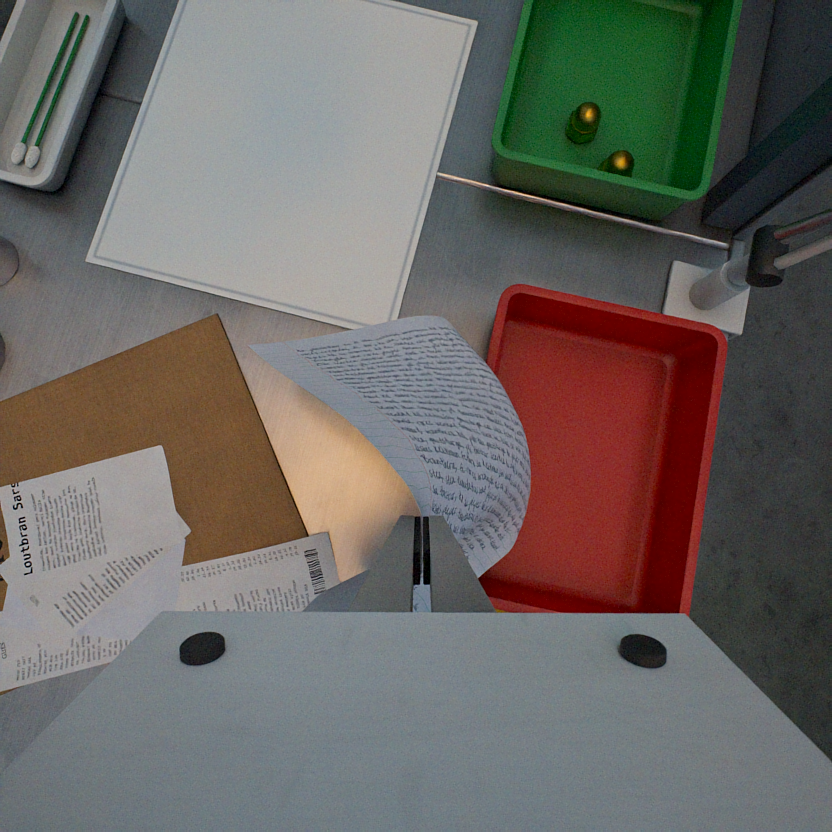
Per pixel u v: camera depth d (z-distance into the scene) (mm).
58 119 449
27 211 441
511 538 359
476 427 268
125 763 55
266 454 412
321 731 60
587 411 425
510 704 64
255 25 464
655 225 451
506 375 428
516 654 75
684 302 436
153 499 405
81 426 414
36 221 440
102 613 394
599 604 400
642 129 459
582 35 470
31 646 391
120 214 439
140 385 419
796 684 1244
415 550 154
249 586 400
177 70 457
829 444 1322
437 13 470
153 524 402
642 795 51
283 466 417
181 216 440
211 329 427
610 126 459
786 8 462
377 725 61
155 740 58
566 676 70
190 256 435
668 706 64
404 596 123
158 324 430
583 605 387
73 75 455
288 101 455
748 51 474
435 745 58
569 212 451
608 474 419
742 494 1301
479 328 435
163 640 78
